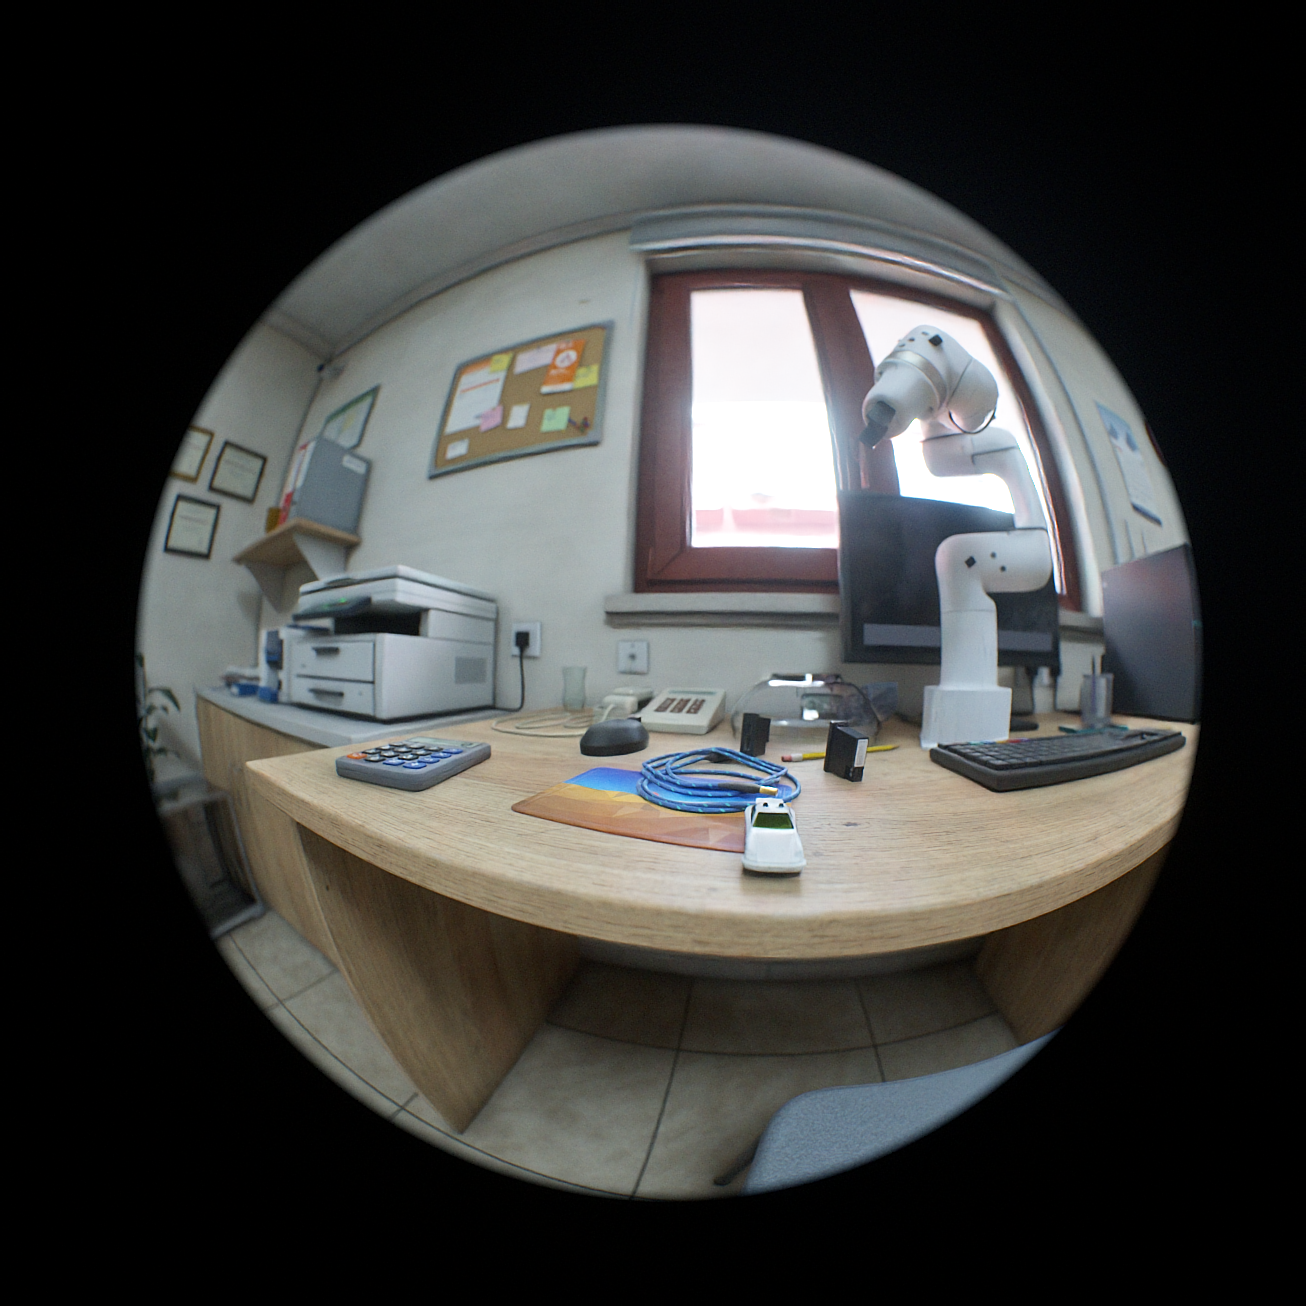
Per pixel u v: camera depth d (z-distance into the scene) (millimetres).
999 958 570
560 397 960
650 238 852
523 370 985
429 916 412
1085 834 131
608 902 147
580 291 978
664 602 867
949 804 235
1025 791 230
